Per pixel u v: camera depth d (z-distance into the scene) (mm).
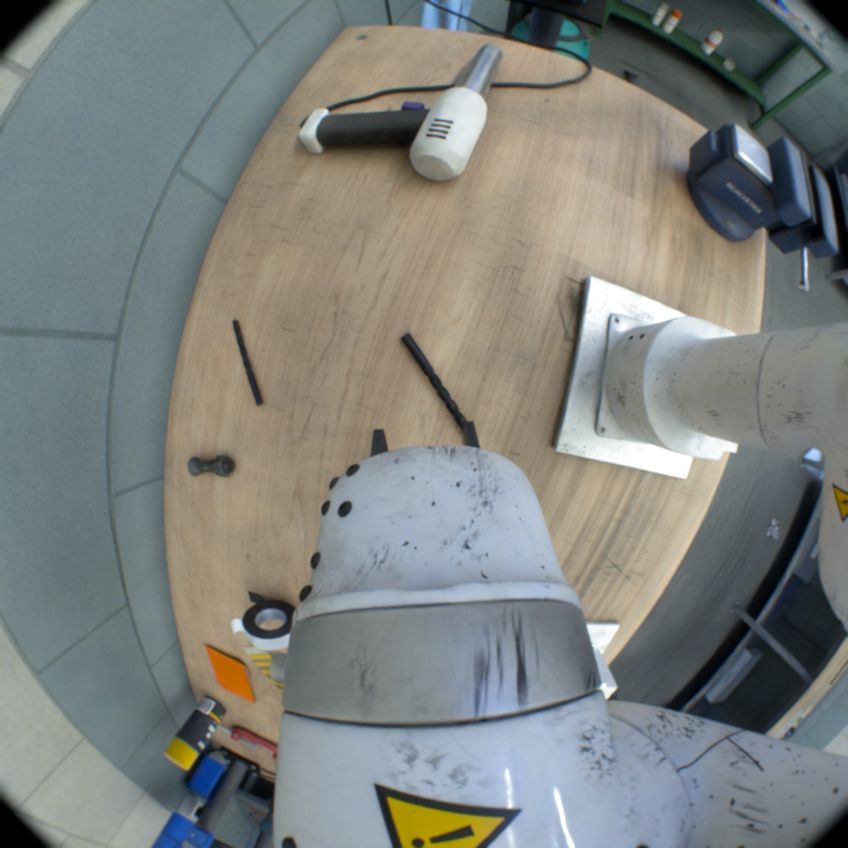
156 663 340
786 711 472
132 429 279
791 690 672
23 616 103
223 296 311
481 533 71
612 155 252
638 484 311
